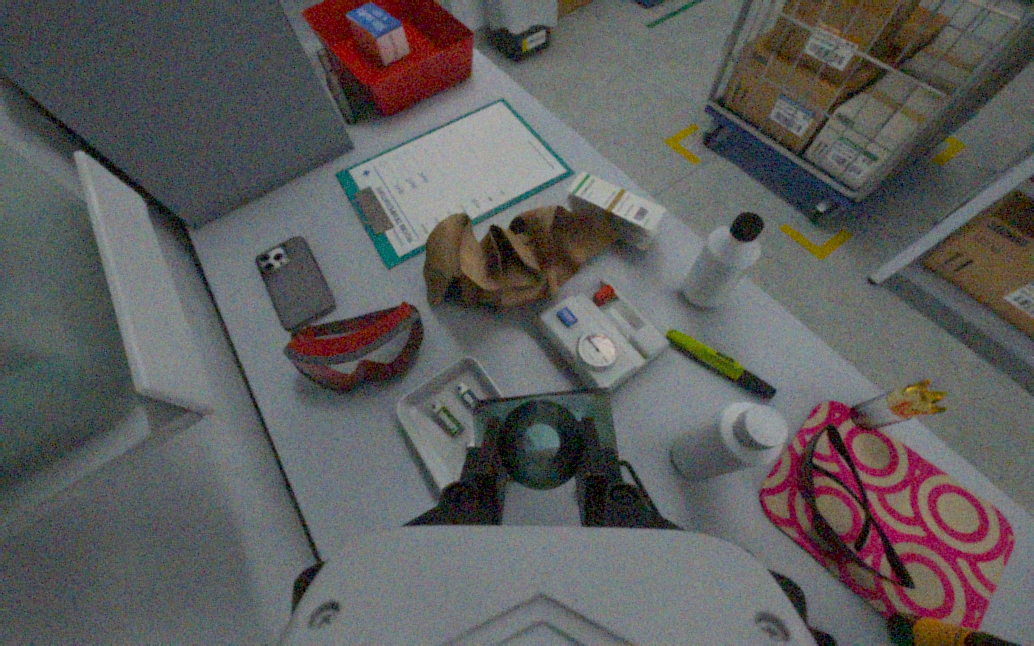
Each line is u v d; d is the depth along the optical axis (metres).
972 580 0.383
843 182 1.503
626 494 0.127
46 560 0.227
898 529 0.405
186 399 0.186
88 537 0.255
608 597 0.077
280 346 0.542
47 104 0.449
